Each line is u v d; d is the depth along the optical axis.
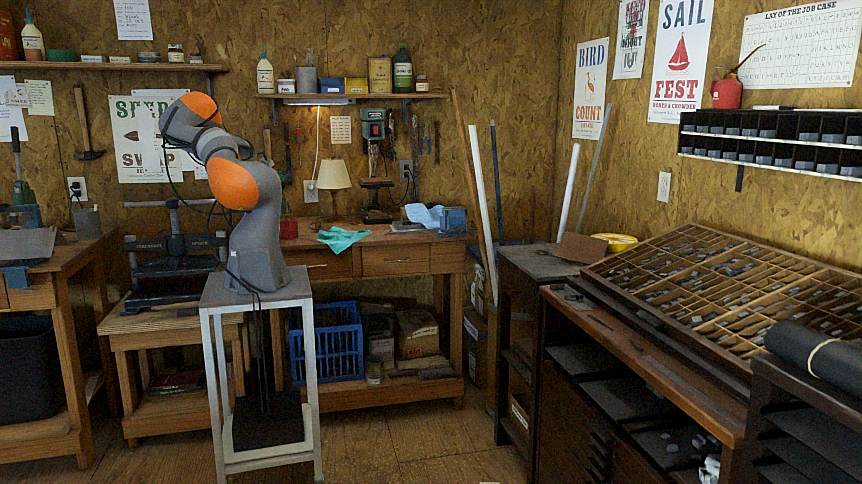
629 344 1.454
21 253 2.014
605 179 2.645
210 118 2.161
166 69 2.496
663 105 2.193
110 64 2.345
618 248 2.219
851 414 0.829
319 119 2.830
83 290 2.775
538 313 1.962
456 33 2.879
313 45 2.742
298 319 2.882
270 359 3.071
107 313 2.689
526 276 2.023
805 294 1.372
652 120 2.265
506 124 3.052
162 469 2.368
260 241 1.988
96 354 2.861
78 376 2.322
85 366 2.863
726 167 1.891
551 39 2.997
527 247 2.309
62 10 2.484
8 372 2.274
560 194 3.117
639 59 2.326
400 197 3.017
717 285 1.522
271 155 2.819
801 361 0.924
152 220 2.768
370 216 2.751
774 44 1.677
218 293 1.982
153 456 2.454
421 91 2.739
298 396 2.303
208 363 1.937
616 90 2.512
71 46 2.523
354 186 2.949
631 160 2.429
